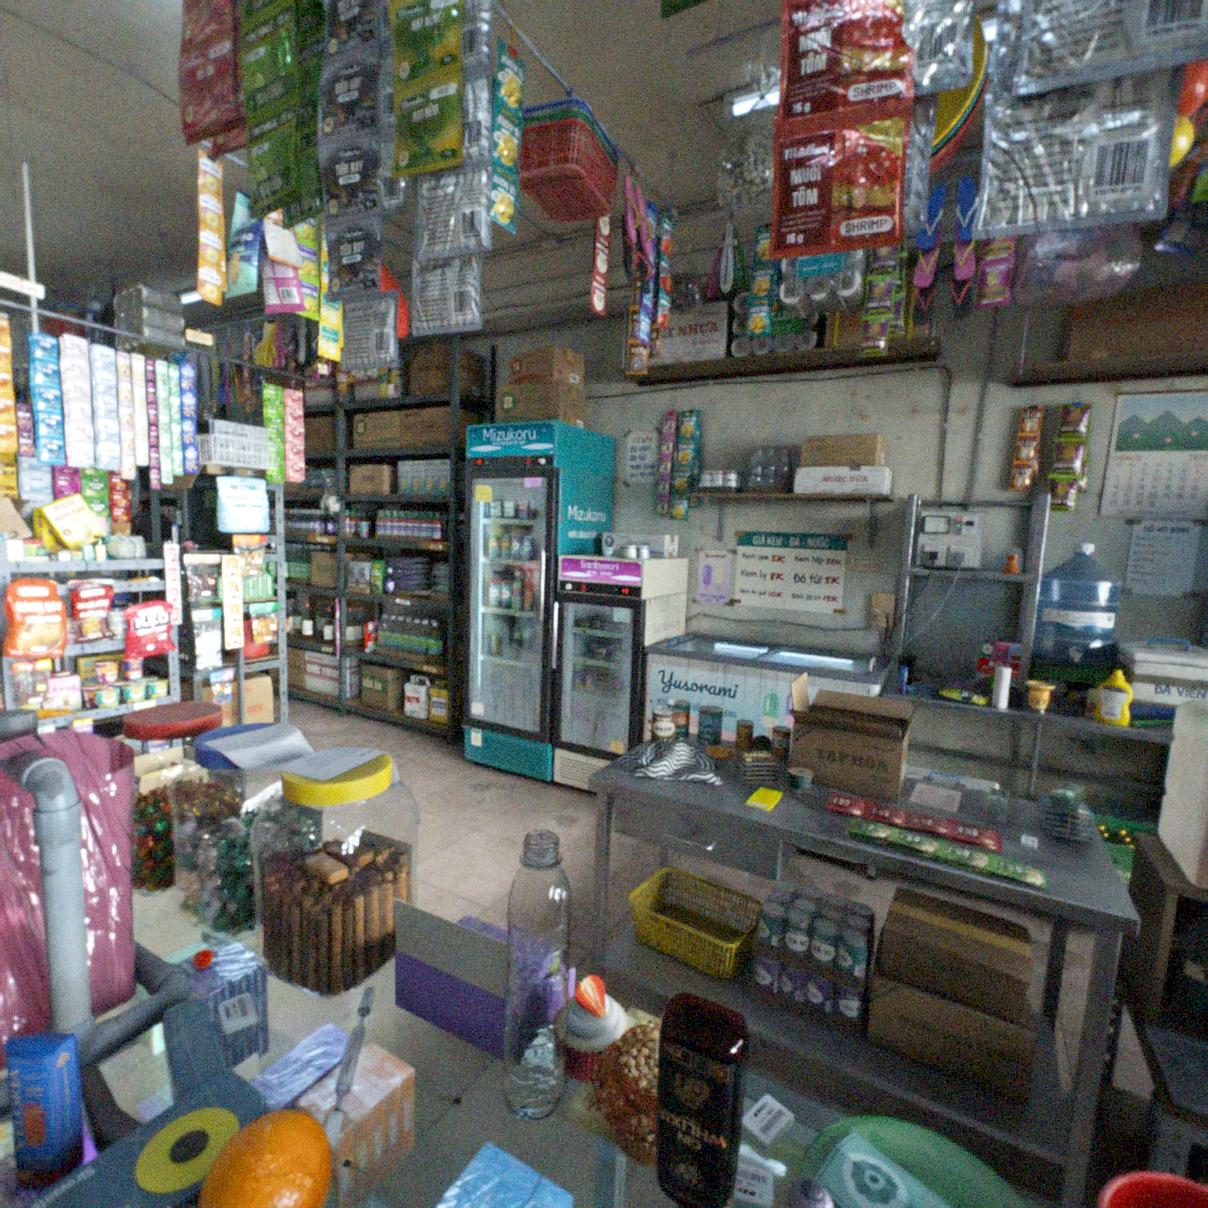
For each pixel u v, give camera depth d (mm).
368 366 678
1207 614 2495
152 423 2728
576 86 2201
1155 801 2629
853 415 3076
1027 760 2841
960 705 2416
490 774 3611
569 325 3813
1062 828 1431
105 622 2714
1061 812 1422
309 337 4131
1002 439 2785
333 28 646
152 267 3963
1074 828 1420
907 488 2986
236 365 5223
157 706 879
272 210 707
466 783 3471
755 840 1472
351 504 4897
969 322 2809
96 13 1961
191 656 3076
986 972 1377
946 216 2607
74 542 2789
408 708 4296
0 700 2742
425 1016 622
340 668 4554
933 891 2573
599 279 2179
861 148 417
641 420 3632
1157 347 2335
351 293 666
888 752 1575
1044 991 1607
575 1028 557
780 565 3306
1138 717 2236
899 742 1561
